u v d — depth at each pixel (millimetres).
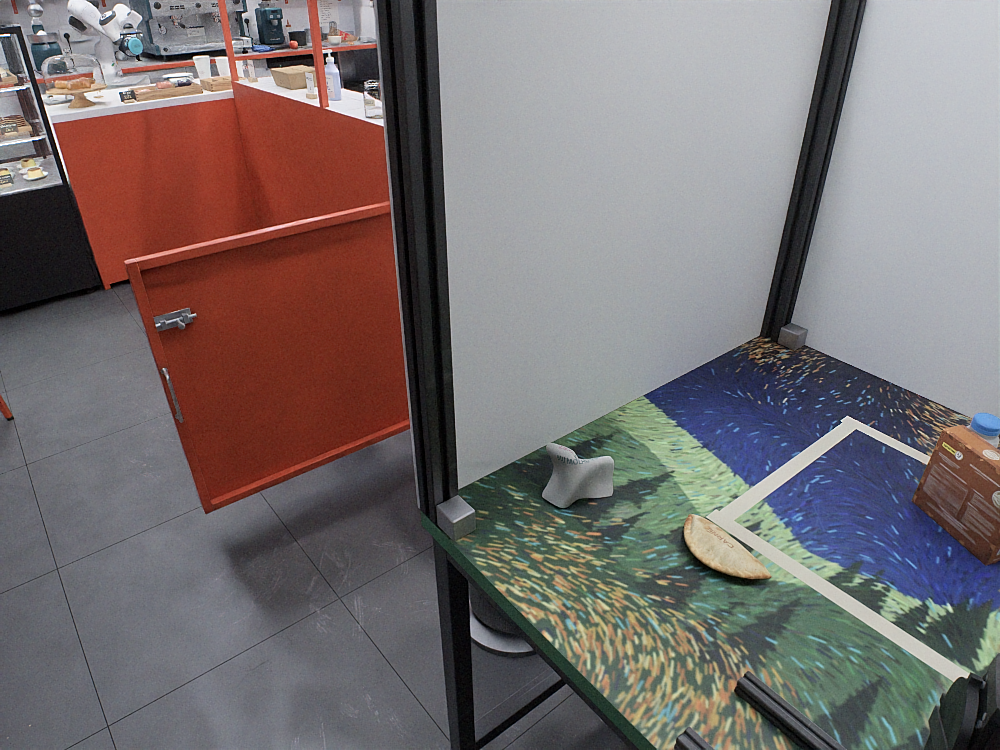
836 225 1177
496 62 692
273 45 5195
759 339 1329
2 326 3115
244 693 1537
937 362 1114
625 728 669
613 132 842
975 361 1063
